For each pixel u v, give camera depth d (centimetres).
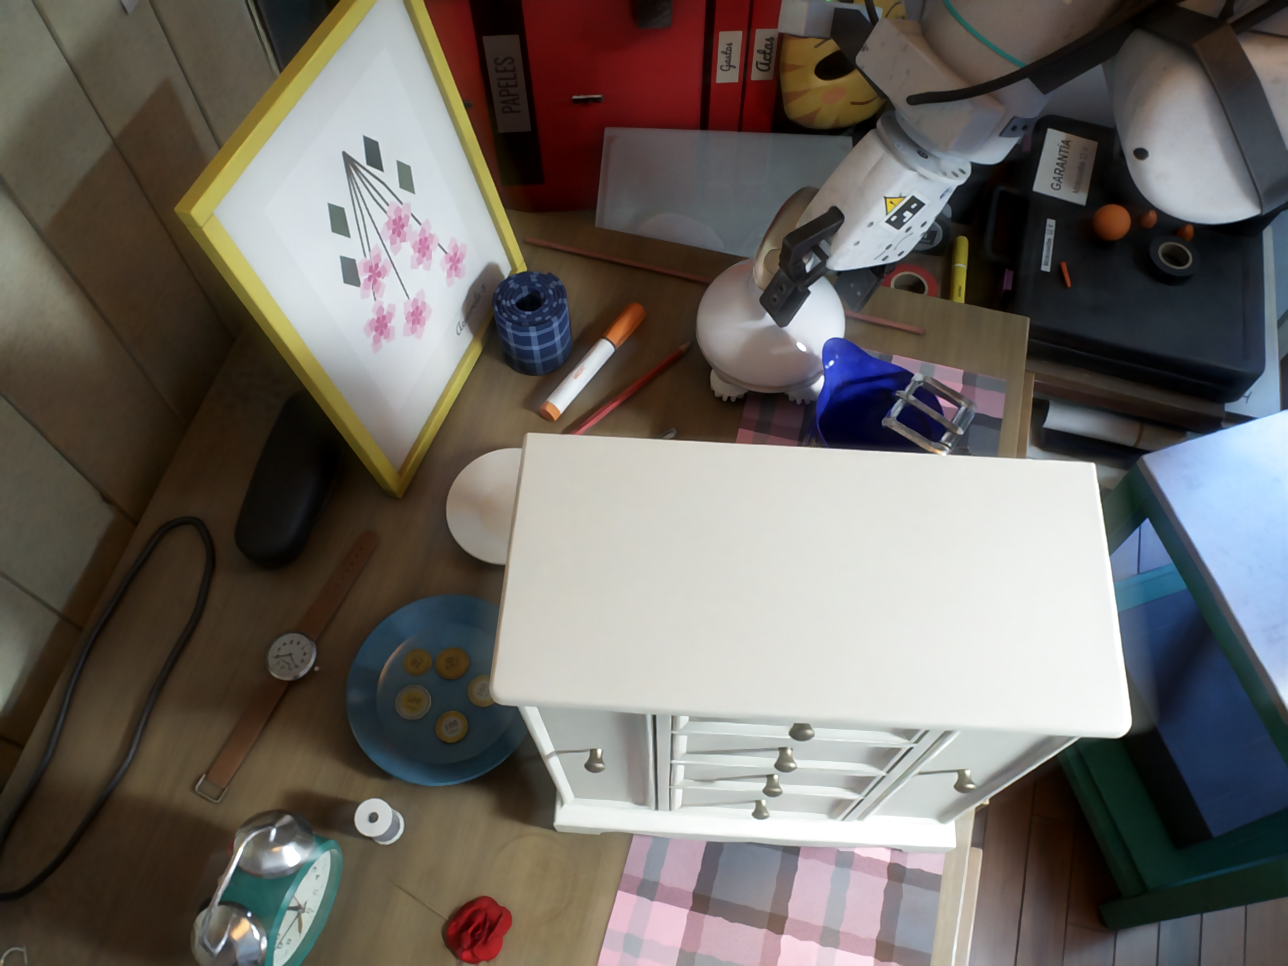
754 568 46.0
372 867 71.2
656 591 45.5
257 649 78.6
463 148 82.2
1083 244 110.4
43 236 72.5
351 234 71.8
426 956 68.5
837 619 44.9
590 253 96.5
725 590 45.5
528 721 49.6
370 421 79.2
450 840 72.1
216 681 77.4
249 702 76.6
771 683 43.5
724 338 83.1
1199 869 126.5
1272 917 137.2
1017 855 141.5
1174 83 50.0
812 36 72.9
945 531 46.8
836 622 44.8
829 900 70.3
